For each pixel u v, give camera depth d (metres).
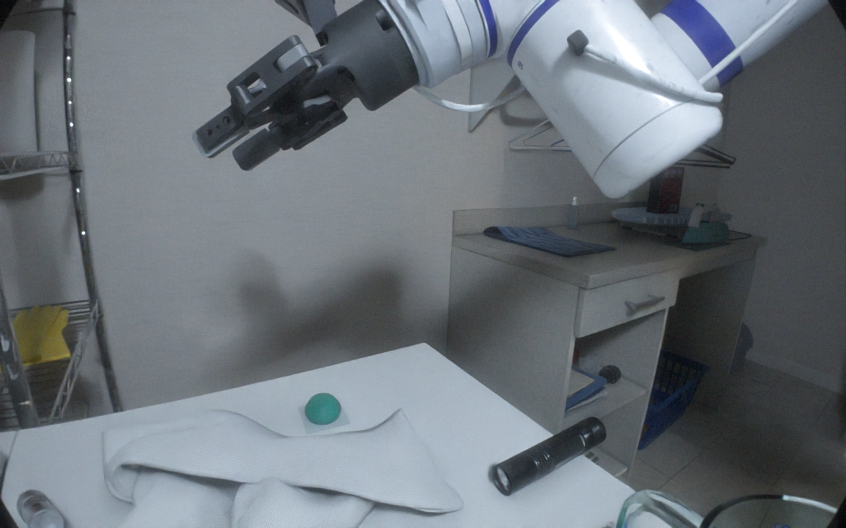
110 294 0.958
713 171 2.468
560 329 1.096
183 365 1.091
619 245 1.380
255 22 0.992
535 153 1.603
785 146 2.179
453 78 1.333
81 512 0.262
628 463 1.499
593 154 0.287
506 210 1.564
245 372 1.190
